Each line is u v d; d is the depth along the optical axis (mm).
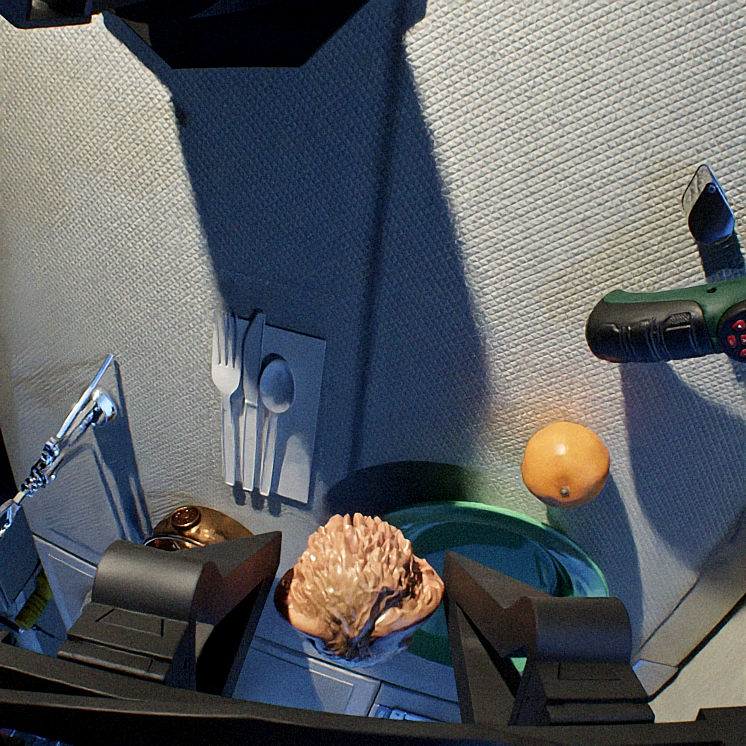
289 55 368
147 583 117
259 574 168
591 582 511
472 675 154
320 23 352
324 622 164
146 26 377
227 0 296
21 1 225
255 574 163
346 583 163
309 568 171
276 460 571
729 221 332
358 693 785
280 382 518
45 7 249
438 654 623
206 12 301
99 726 76
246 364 516
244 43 370
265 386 521
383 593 164
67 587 861
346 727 76
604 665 116
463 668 158
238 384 526
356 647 165
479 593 155
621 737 95
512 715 121
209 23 367
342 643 165
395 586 165
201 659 149
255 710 77
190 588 117
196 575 119
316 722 76
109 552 120
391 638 164
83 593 853
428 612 170
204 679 144
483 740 76
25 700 76
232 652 152
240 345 508
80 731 76
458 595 172
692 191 345
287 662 783
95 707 76
